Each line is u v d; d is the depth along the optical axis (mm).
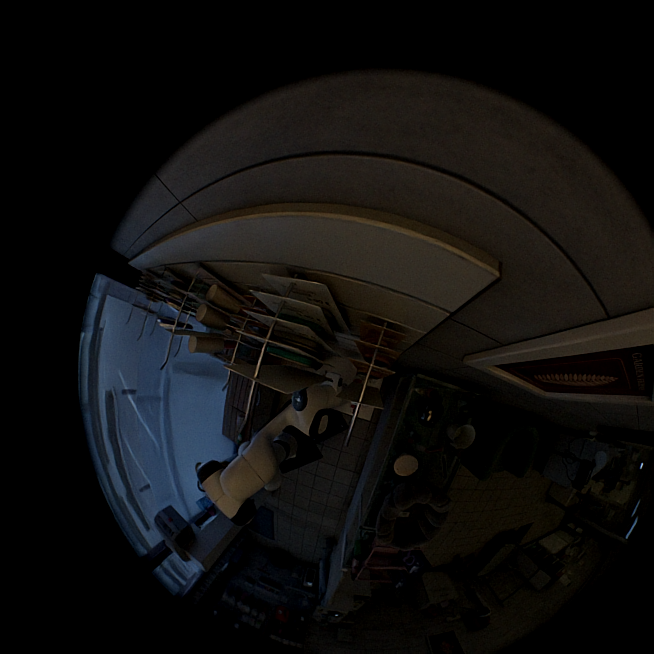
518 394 636
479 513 1834
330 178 72
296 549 1544
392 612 877
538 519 1983
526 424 1117
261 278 234
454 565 1762
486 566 1519
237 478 271
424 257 123
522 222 65
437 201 80
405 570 703
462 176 53
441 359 543
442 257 116
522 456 1274
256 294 189
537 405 718
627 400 113
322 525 1627
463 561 1781
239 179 50
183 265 168
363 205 99
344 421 1714
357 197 91
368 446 1738
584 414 454
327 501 1658
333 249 140
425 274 146
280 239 128
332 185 79
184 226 76
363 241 122
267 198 85
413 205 90
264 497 1392
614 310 58
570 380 237
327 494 1664
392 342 376
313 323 264
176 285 225
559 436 1573
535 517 1970
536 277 104
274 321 192
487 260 108
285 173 61
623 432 287
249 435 1196
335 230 113
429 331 287
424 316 238
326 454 1690
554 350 162
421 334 317
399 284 177
